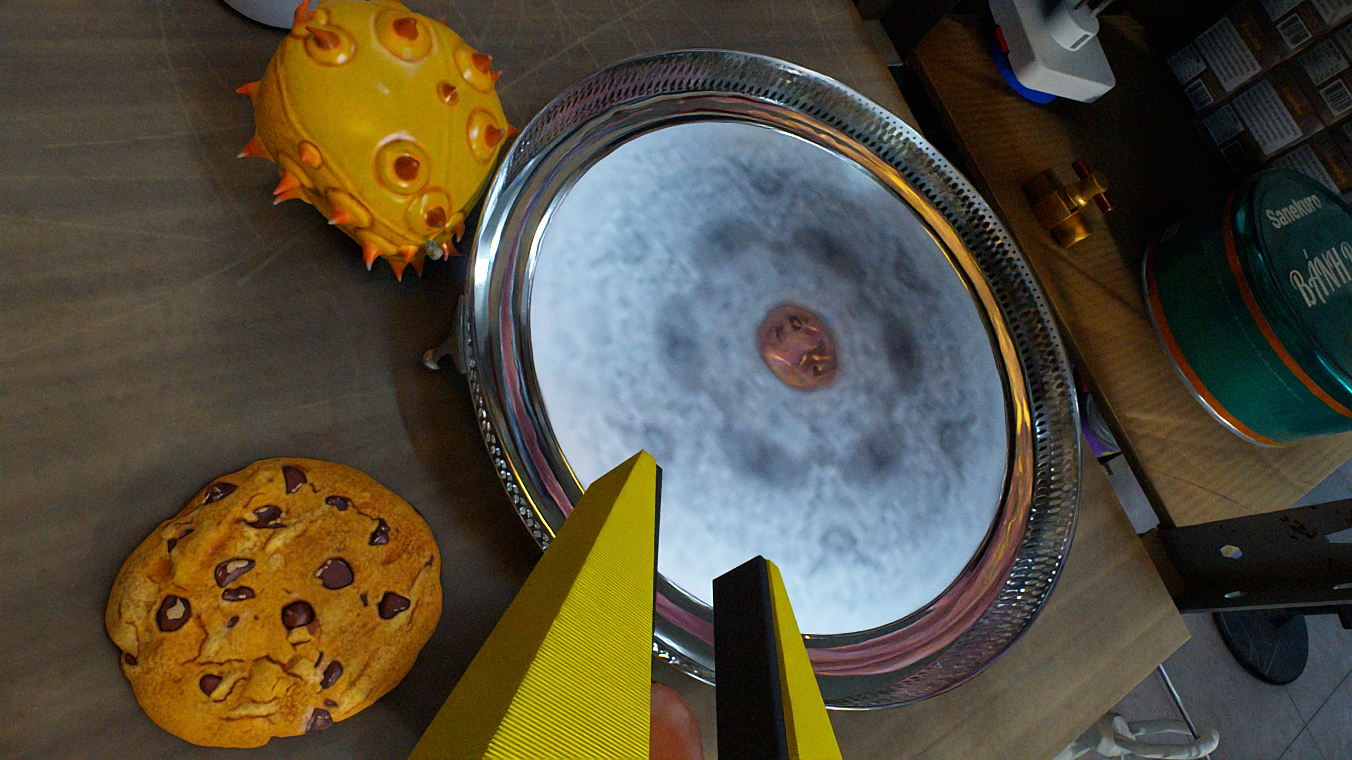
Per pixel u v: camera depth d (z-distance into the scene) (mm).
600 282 296
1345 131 568
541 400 267
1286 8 583
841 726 300
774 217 350
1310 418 468
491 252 277
